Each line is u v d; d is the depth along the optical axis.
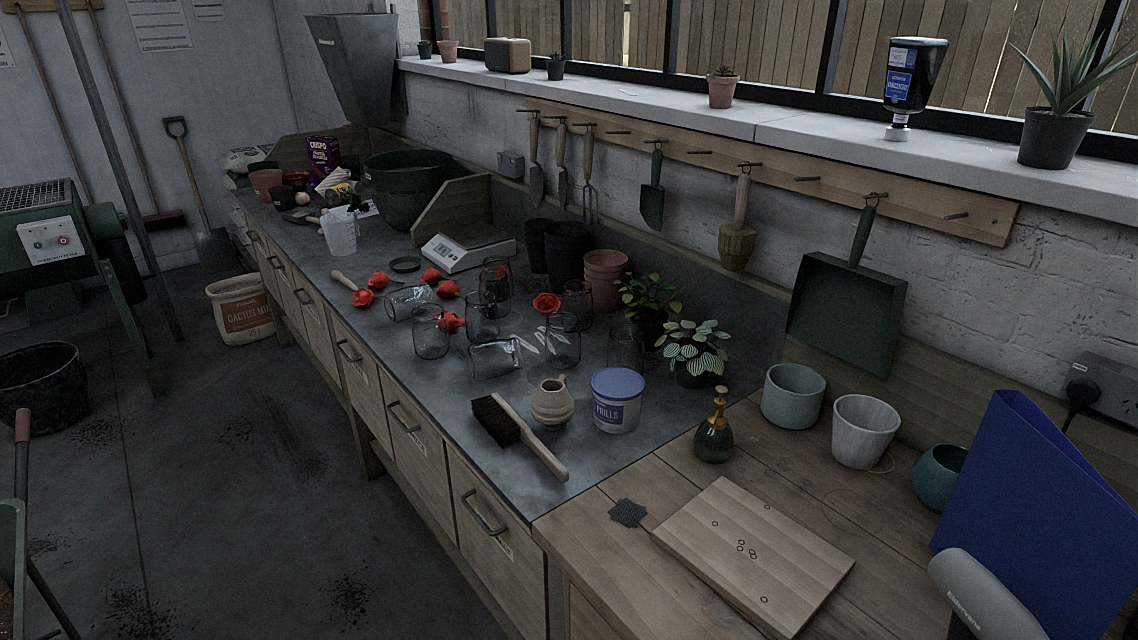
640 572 0.950
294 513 2.203
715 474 1.141
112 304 3.722
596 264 1.744
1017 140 1.091
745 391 1.376
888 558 0.965
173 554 2.038
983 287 1.028
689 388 1.386
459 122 2.364
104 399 2.835
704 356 1.313
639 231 1.678
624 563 0.966
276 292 2.790
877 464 1.158
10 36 3.244
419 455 1.605
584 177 1.737
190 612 1.843
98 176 3.738
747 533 0.992
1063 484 0.716
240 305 3.180
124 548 2.059
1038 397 0.983
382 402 1.760
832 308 1.211
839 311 1.200
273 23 4.008
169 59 3.734
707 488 1.084
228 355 3.177
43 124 3.476
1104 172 0.922
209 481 2.349
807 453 1.189
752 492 1.099
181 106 3.869
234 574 1.967
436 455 1.477
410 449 1.663
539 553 1.127
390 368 1.475
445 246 2.036
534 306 1.711
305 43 3.637
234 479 2.359
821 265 1.211
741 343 1.481
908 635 0.847
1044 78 0.928
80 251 2.396
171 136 3.865
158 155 3.894
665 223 1.612
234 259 4.196
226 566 1.995
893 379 1.185
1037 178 0.895
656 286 1.517
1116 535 0.647
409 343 1.579
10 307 2.500
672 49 1.688
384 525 2.151
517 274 1.955
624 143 1.619
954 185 0.992
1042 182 0.890
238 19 3.878
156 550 2.052
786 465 1.160
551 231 1.822
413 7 2.658
